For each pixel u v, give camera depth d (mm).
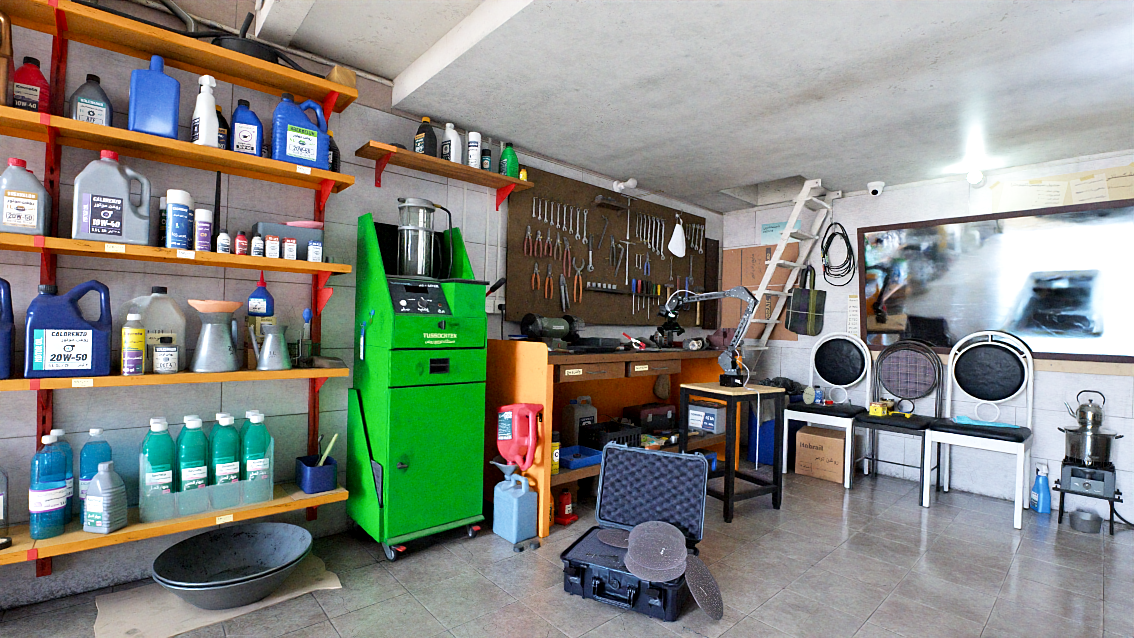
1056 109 2208
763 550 2257
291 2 1797
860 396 3622
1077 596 1862
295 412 2183
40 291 1492
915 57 1848
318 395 2220
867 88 2107
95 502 1557
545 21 1713
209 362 1771
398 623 1634
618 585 1738
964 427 2732
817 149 2850
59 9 1477
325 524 2272
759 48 1837
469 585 1892
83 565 1716
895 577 2017
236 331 1953
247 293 2053
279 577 1698
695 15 1654
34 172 1621
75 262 1696
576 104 2367
